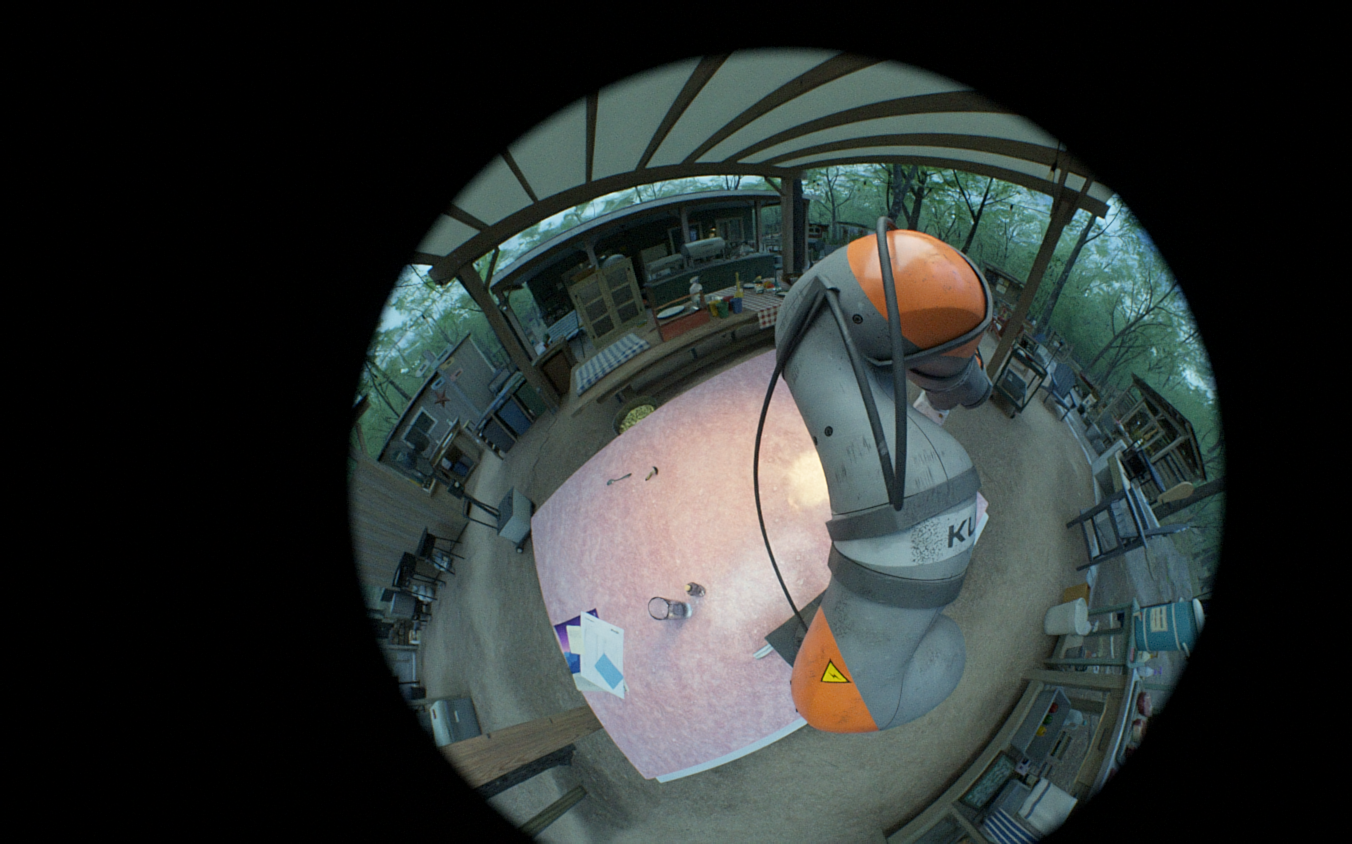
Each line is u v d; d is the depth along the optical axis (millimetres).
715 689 486
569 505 765
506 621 859
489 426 1449
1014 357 2726
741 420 949
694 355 2351
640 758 287
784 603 625
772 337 2594
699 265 2593
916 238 85
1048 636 832
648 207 1548
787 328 189
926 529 138
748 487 802
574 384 1183
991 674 838
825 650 182
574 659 451
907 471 145
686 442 901
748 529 733
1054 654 668
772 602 626
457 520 1063
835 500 188
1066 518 1352
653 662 510
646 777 238
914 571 143
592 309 1880
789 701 474
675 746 349
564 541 684
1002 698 691
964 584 1225
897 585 146
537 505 1517
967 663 937
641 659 509
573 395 1107
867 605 162
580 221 3168
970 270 87
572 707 665
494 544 1232
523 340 1872
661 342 1295
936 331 125
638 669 489
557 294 2664
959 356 171
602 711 366
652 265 1976
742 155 781
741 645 562
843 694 156
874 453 158
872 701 148
